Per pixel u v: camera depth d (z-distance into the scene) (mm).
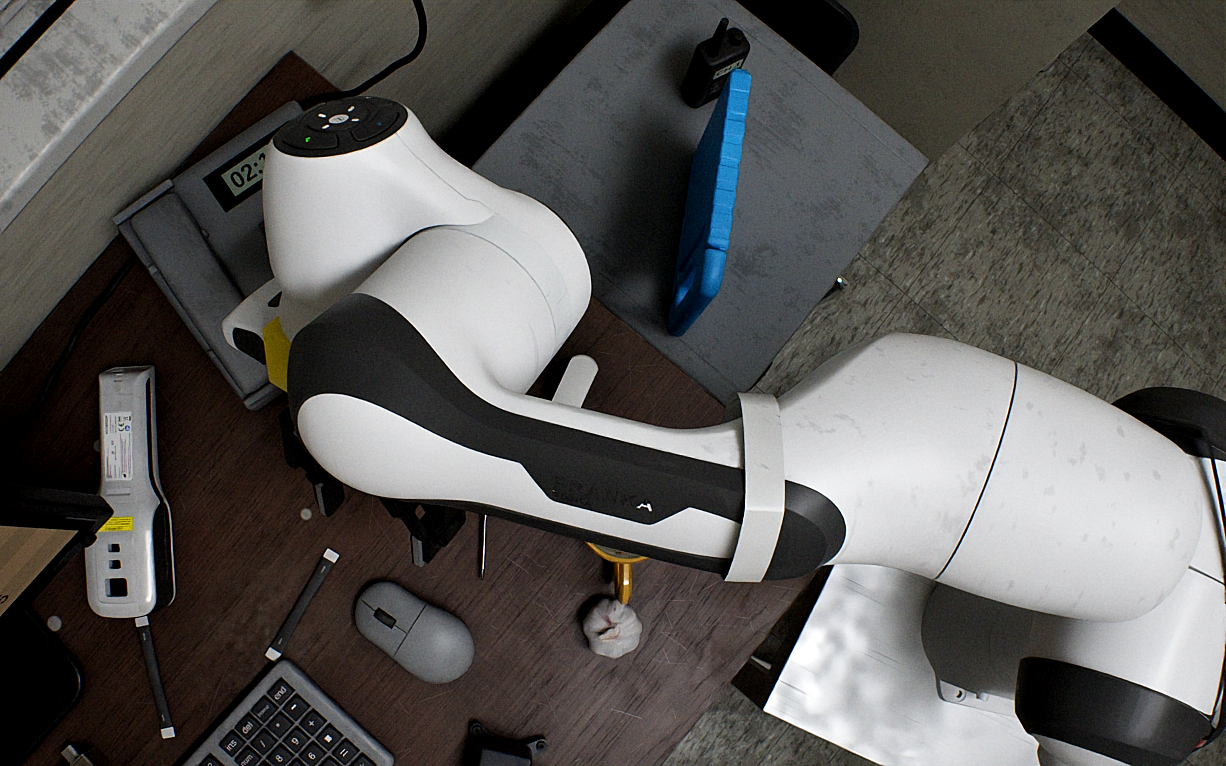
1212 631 433
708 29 1115
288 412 650
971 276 1685
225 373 817
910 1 1346
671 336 1066
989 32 1280
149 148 814
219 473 836
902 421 396
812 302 1084
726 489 385
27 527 608
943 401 399
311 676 821
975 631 961
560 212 1073
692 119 1099
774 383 1632
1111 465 383
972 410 396
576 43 1668
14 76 593
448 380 404
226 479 835
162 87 766
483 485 415
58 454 825
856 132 1114
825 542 393
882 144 1115
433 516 638
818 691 1048
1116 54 1761
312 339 412
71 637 807
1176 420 450
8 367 830
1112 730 428
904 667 1058
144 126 783
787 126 1107
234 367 786
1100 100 1754
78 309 842
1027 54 1261
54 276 818
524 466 401
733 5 1121
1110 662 438
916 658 1061
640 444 397
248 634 821
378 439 405
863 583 1066
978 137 1719
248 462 839
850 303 1660
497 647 837
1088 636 450
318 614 828
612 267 1071
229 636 819
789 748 1560
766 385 1630
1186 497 382
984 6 1244
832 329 1651
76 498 668
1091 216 1721
